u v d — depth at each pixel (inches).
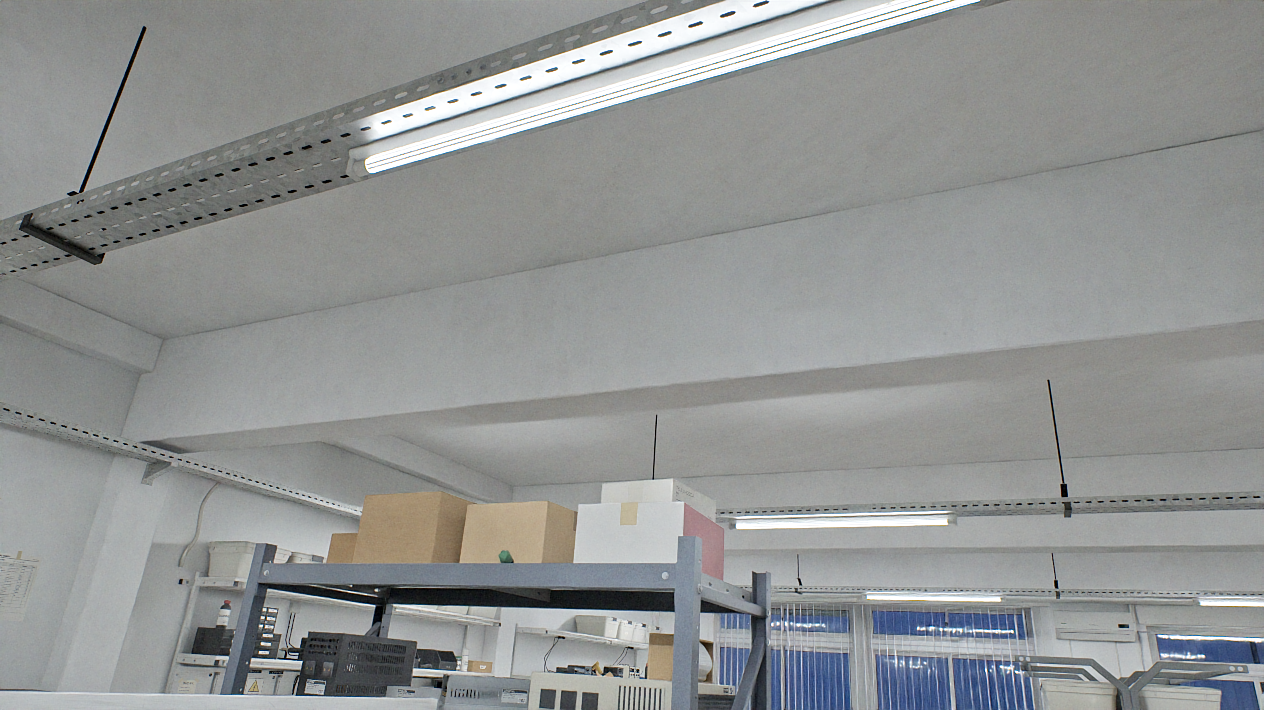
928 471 224.89
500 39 84.41
